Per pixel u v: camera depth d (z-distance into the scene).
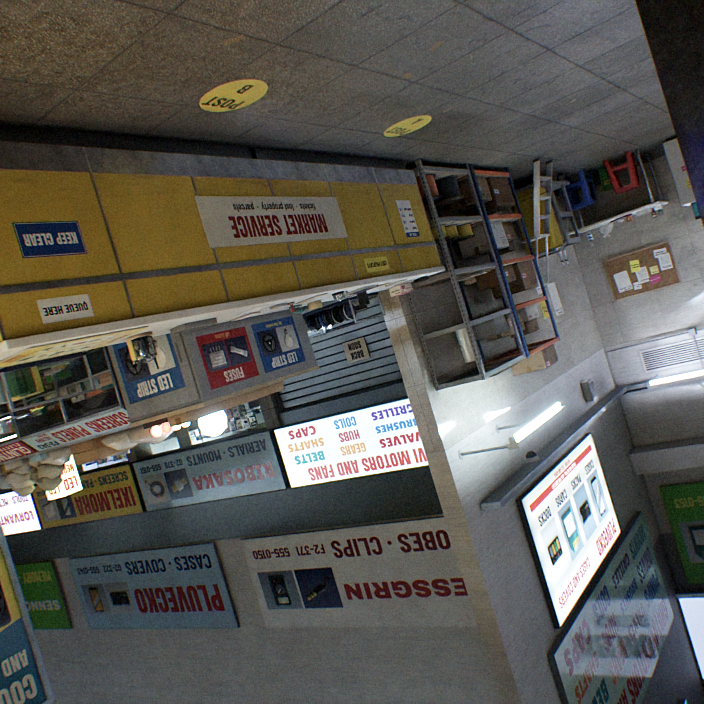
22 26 2.301
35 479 5.620
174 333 3.698
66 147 3.104
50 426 4.920
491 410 6.838
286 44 3.007
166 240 3.437
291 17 2.786
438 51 3.605
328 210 4.591
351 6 2.846
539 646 6.466
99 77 2.797
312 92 3.639
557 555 7.095
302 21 2.846
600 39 4.191
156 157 3.511
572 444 8.293
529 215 8.211
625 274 9.768
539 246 8.205
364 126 4.480
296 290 4.140
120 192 3.284
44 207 2.949
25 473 5.849
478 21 3.381
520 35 3.731
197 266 3.553
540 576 6.774
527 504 6.833
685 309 9.433
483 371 5.788
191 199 3.638
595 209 9.860
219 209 3.779
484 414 6.702
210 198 3.744
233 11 2.608
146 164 3.448
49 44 2.454
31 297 2.806
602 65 4.737
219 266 3.677
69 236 3.010
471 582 6.047
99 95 2.950
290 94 3.576
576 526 7.652
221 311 3.614
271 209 4.128
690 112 2.410
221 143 3.987
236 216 3.873
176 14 2.510
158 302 3.306
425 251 5.523
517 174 7.984
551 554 6.990
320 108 3.911
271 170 4.220
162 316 3.280
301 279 4.202
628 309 9.842
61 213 3.007
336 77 3.537
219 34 2.746
